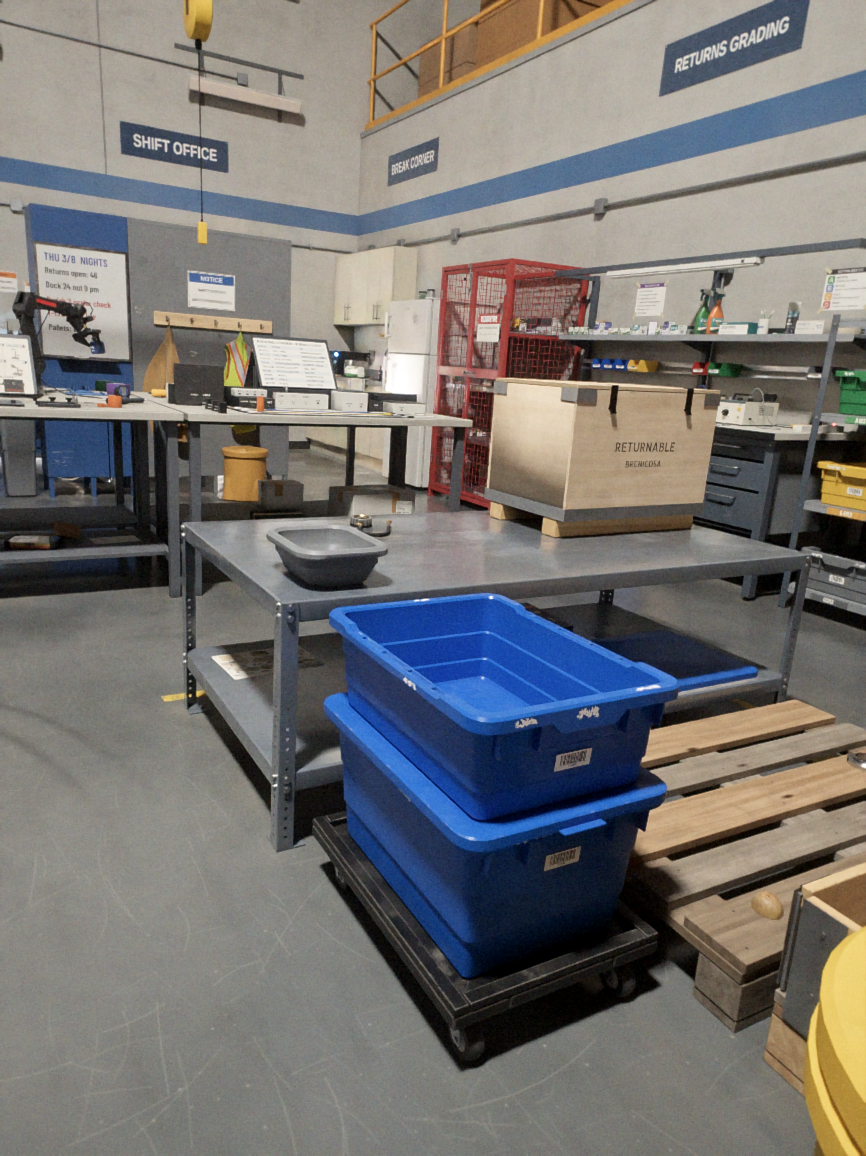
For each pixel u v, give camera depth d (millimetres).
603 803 1411
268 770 1974
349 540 2128
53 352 5836
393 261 8531
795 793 2104
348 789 1774
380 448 8386
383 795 1599
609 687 1569
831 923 1319
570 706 1306
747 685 2680
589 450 2611
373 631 1765
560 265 6203
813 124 4722
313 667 2579
